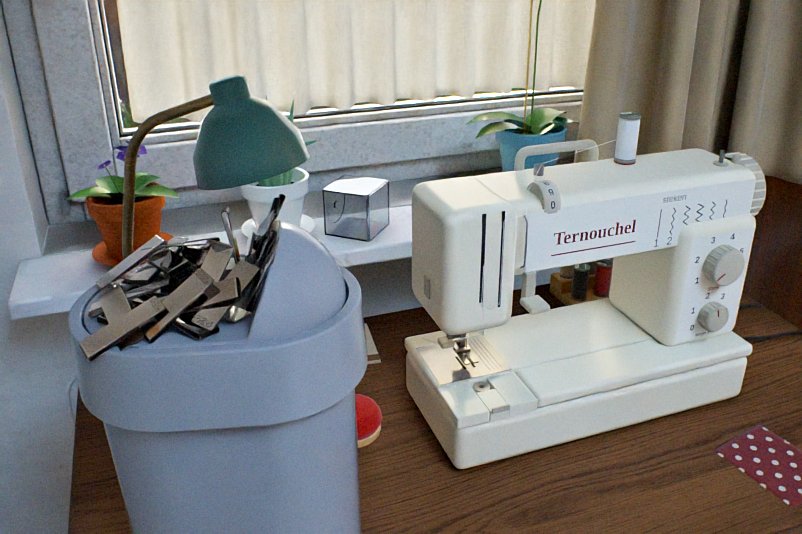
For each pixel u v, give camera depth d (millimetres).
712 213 846
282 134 746
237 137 727
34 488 1263
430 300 806
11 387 1175
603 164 867
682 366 874
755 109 1250
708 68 1196
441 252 752
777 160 1326
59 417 1225
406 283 1348
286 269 531
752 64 1222
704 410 926
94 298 580
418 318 1146
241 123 730
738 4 1227
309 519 603
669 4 1133
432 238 769
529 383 840
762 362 1022
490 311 785
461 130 1371
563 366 869
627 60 1189
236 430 549
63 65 1101
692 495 790
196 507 578
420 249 811
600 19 1141
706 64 1195
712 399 919
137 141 819
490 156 1438
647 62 1205
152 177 1076
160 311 522
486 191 782
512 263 774
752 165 885
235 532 593
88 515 772
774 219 1410
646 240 829
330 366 545
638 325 950
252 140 728
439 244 752
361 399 891
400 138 1337
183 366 510
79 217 1221
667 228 832
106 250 1096
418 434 892
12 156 1036
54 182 1185
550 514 770
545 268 796
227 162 726
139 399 519
